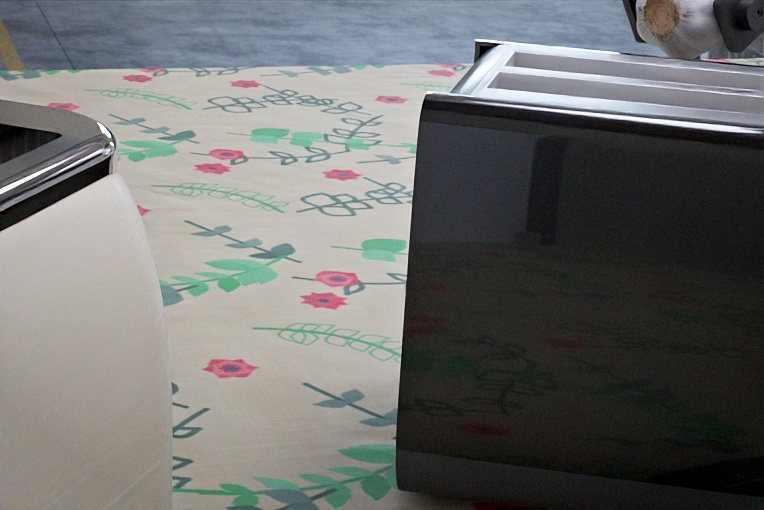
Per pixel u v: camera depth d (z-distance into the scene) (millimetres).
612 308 778
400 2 6846
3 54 5640
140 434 622
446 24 6495
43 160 609
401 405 803
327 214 1250
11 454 544
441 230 790
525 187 781
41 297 573
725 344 769
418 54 5989
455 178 787
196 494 827
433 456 806
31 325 564
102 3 6502
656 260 772
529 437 793
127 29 6102
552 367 786
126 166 1333
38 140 647
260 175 1332
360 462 871
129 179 1302
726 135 767
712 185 765
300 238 1196
